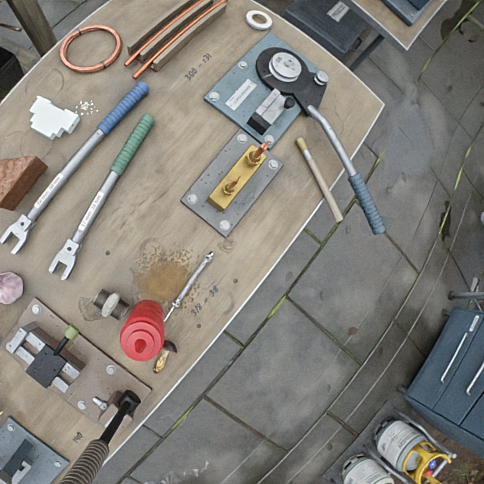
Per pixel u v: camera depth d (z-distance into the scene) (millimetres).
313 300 1410
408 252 1409
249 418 1431
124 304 501
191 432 1429
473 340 1053
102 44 510
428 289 1423
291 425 1438
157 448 1431
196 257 531
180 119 520
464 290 1431
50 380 474
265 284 1402
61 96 514
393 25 571
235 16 510
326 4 903
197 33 507
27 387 536
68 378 496
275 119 500
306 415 1438
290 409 1433
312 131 524
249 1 508
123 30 509
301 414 1437
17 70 990
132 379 529
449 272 1422
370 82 1364
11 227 506
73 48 509
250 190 519
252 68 507
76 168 511
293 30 513
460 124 1385
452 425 909
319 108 522
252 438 1437
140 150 521
